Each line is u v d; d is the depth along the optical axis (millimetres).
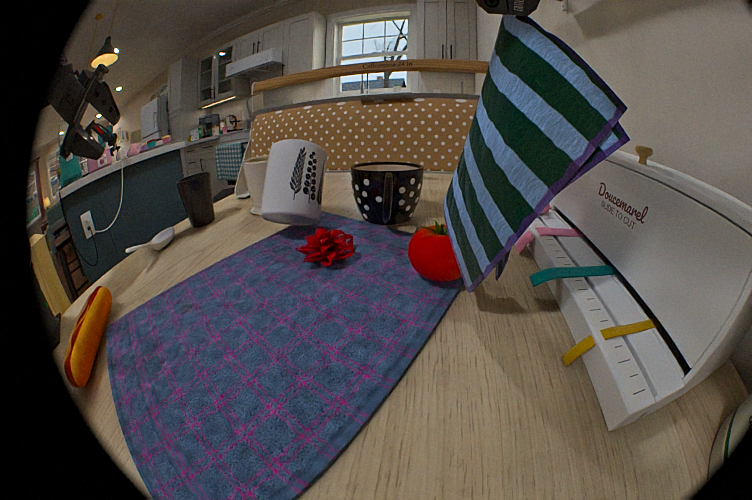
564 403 102
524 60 99
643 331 113
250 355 127
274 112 453
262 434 77
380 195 303
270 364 124
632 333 114
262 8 1989
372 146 437
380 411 109
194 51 2230
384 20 2219
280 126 442
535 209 105
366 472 73
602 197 202
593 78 88
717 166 120
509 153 113
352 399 111
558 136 95
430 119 416
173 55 2108
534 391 115
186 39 1869
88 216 357
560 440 80
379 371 132
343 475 69
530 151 104
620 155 199
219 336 134
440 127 418
